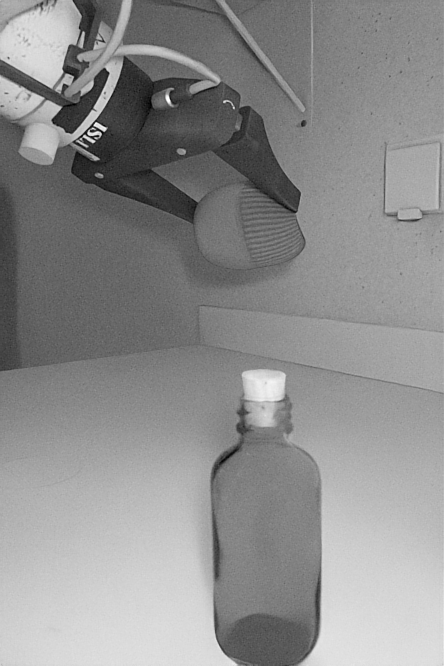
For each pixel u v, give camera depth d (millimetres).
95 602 254
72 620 242
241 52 835
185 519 330
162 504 350
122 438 474
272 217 438
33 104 316
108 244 1216
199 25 906
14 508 349
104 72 323
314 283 766
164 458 426
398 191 593
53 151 332
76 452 443
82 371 740
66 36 305
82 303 1346
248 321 826
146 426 504
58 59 305
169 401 585
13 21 286
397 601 250
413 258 645
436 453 425
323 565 279
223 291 922
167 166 1014
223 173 894
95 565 284
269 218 438
